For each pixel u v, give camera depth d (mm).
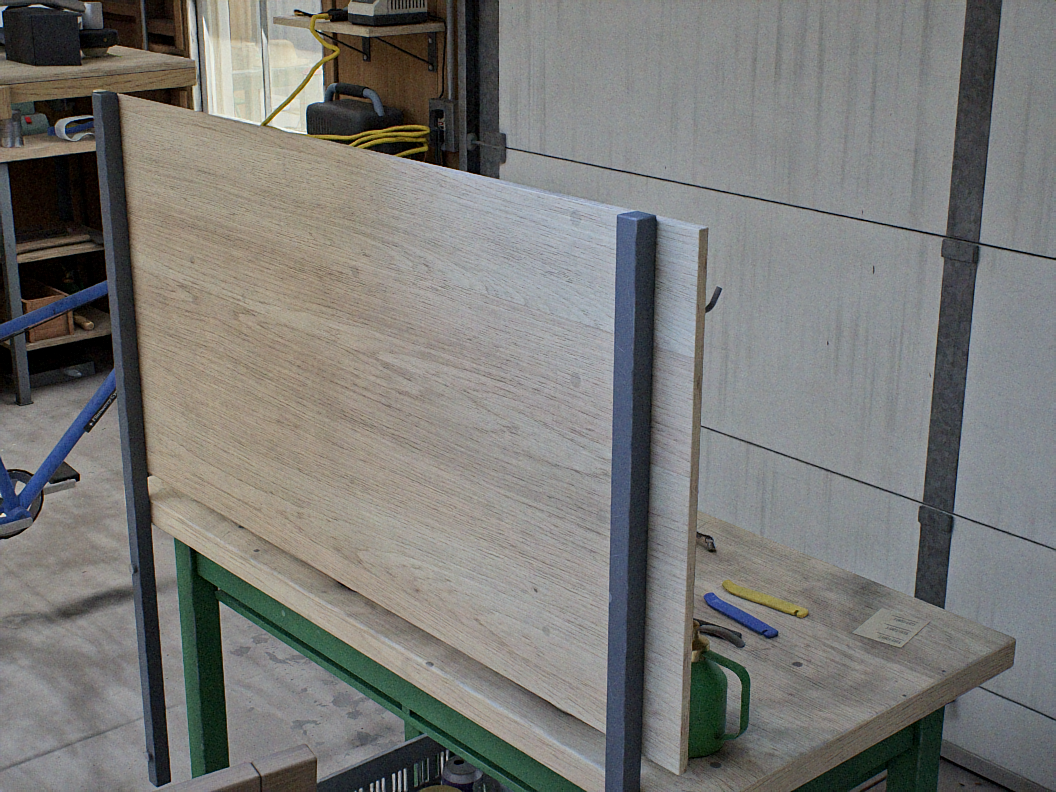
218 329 1951
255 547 2046
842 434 3250
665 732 1466
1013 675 3052
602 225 1389
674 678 1441
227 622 3813
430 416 1647
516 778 1830
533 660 1599
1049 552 2933
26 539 4275
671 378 1363
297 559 2012
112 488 4622
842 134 3093
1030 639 3005
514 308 1505
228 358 1947
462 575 1662
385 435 1718
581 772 1577
